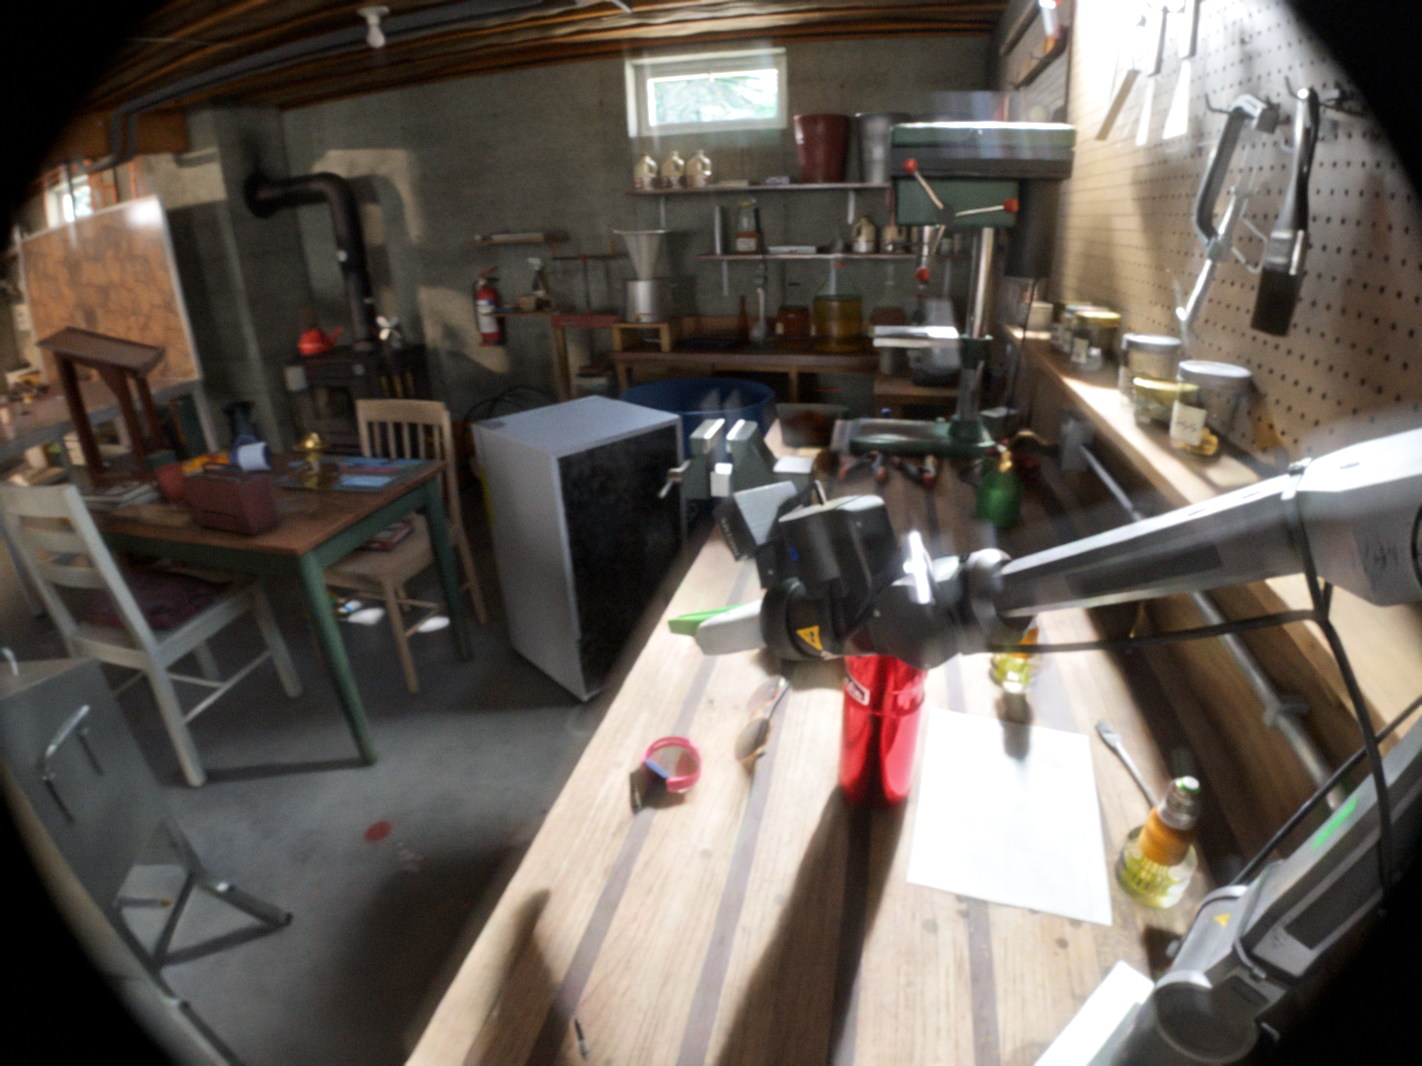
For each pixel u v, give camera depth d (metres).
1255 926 0.278
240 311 3.663
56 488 1.389
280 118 3.645
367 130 3.574
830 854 0.576
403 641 2.119
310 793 1.777
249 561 1.661
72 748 0.934
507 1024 0.441
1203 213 0.686
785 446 1.638
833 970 0.478
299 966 1.306
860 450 1.553
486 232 3.677
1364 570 0.207
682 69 3.230
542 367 3.940
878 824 0.604
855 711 0.583
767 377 3.656
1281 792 0.546
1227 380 0.643
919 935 0.500
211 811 1.695
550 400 4.017
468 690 2.209
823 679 0.802
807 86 3.029
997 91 2.579
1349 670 0.216
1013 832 0.585
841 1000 0.456
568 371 3.586
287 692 2.163
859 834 0.594
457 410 4.196
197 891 1.455
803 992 0.463
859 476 1.434
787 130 3.131
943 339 1.425
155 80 2.547
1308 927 0.256
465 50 2.992
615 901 0.537
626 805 0.632
